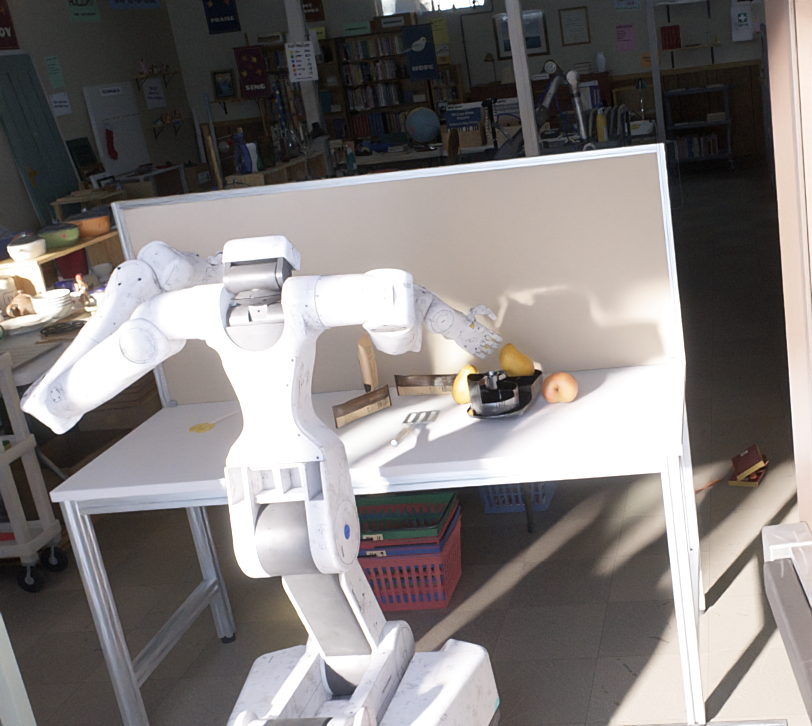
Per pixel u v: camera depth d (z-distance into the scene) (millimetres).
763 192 10358
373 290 2077
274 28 12324
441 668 2450
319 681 2437
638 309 3059
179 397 3261
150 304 2132
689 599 2649
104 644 2831
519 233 3019
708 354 5745
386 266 3080
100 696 3250
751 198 10121
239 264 2138
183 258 2384
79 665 3438
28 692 3319
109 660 2845
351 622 2349
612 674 3049
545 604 3461
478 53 12202
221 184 7438
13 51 9561
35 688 3337
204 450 2854
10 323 4638
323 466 2125
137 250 3126
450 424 2823
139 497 2686
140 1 11798
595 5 11925
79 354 2259
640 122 9936
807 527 1438
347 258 3082
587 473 2566
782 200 1351
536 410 2849
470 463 2572
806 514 1451
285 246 2114
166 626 3133
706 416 4881
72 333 4322
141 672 2932
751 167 12000
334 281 2081
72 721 3141
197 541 3352
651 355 3098
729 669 3007
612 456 2537
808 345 1268
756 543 3685
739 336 5989
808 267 1235
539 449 2584
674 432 2587
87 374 2147
